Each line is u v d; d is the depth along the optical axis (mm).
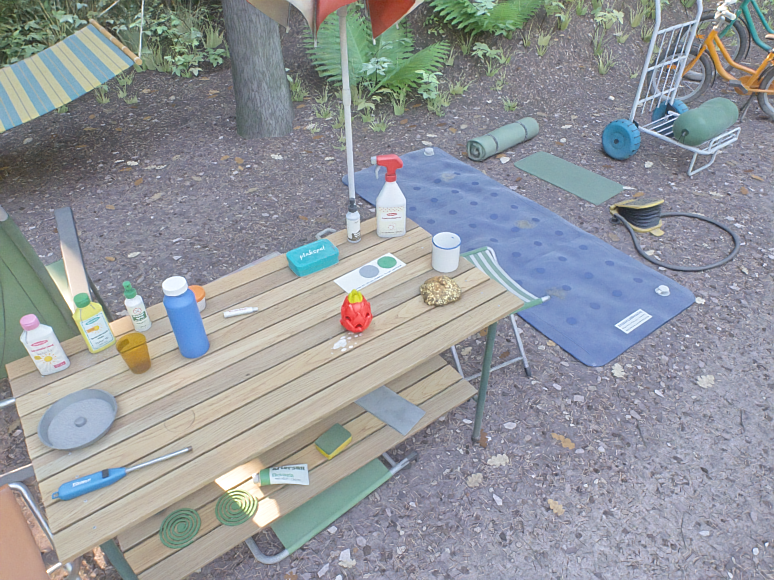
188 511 1538
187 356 1405
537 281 2581
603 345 2262
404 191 3188
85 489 1123
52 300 1488
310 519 1697
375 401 1814
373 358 1408
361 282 1633
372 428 1739
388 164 1656
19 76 3110
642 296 2487
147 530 1498
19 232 1229
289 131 3838
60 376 1371
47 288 1427
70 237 1748
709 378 2154
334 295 1593
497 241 2818
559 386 2128
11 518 1349
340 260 1725
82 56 3090
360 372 1373
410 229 1842
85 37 3264
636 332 2319
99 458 1196
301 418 1270
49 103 2774
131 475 1165
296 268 1636
